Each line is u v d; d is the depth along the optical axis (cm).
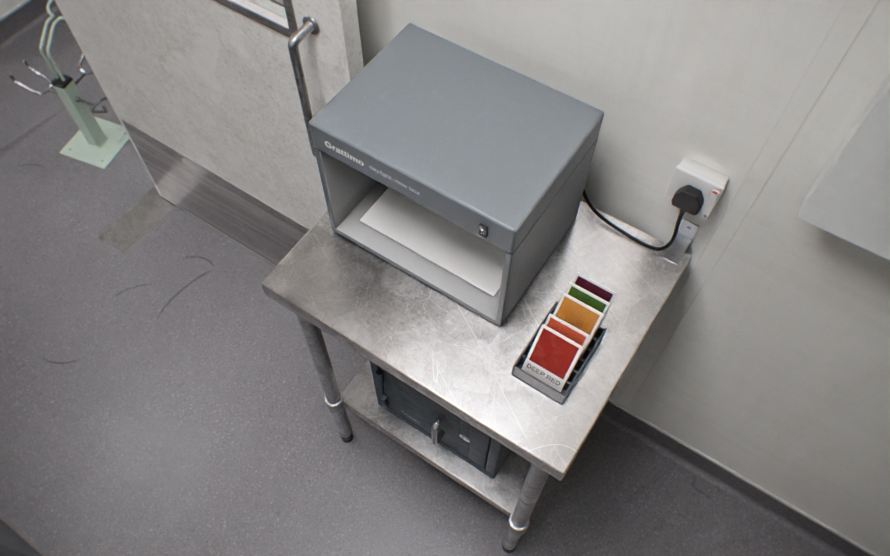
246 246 241.5
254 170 191.9
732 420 177.0
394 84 116.7
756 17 97.8
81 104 251.2
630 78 117.7
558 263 134.7
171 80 180.5
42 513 199.9
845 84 97.6
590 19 113.7
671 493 202.5
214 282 237.8
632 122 124.4
